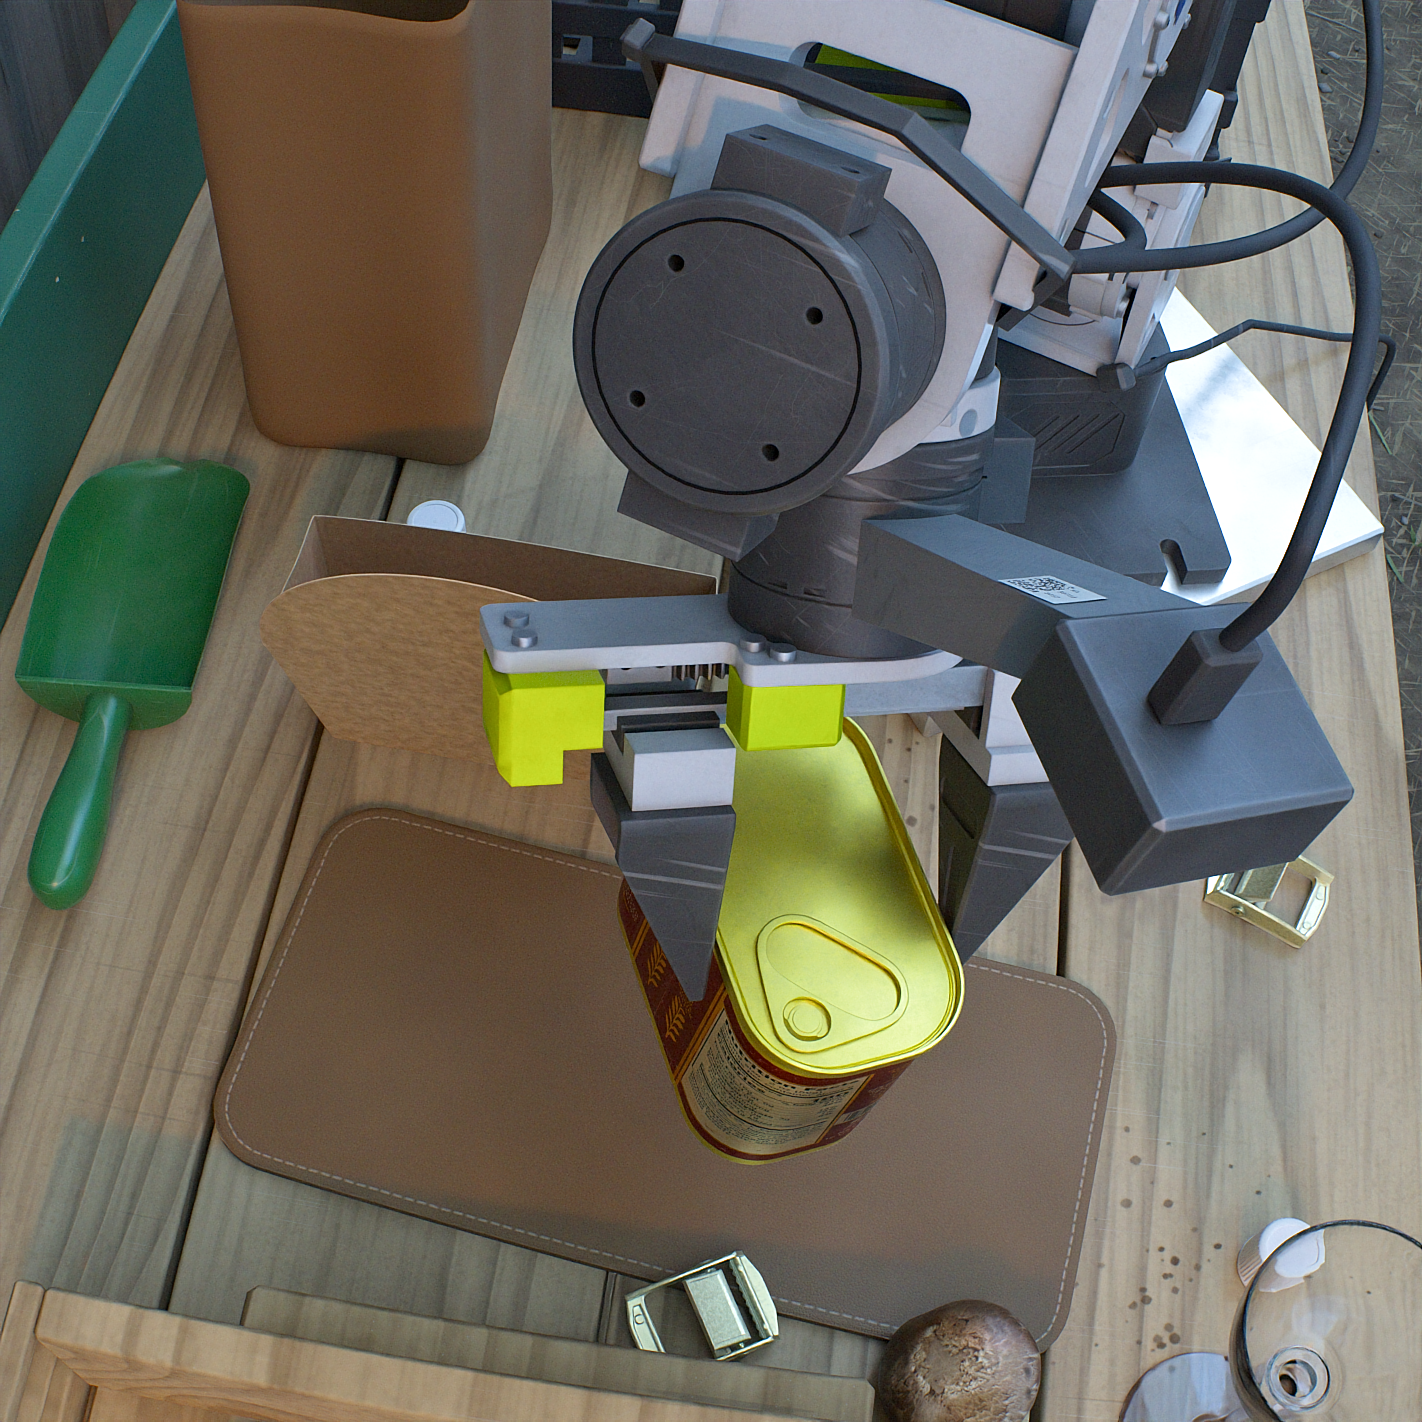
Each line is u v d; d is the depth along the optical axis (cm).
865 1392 49.1
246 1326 49.0
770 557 39.2
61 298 67.7
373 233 62.3
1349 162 38.1
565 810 64.4
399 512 71.3
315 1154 56.4
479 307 66.0
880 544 37.3
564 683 38.5
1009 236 30.8
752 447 31.0
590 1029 59.4
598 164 83.5
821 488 30.9
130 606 67.4
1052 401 67.4
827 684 39.2
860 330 29.6
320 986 59.6
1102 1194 57.7
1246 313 80.9
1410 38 234.4
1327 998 62.1
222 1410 50.5
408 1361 46.7
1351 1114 59.7
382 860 62.3
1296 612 71.5
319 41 55.5
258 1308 49.3
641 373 31.2
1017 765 42.2
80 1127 56.6
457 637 55.5
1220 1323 55.4
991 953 62.3
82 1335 46.3
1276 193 86.0
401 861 62.4
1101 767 29.0
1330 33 232.9
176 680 65.1
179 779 64.0
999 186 32.2
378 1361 46.6
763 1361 54.1
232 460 72.3
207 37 55.4
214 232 79.7
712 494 31.6
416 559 62.8
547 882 62.3
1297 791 28.9
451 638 55.7
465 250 62.8
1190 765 28.6
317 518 61.9
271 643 58.4
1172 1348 54.9
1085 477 71.3
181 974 59.9
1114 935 63.0
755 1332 54.6
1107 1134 58.9
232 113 58.0
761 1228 56.0
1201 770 28.6
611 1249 55.3
